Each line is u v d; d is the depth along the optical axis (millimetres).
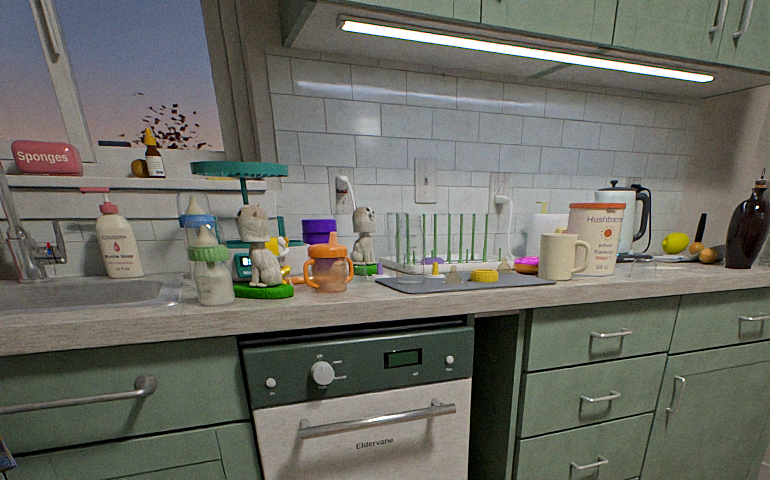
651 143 1623
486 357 1194
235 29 1146
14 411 667
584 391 1179
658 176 1689
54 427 742
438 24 978
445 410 935
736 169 1827
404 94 1258
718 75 1345
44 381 713
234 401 840
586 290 1027
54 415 736
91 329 691
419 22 968
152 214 1136
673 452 1434
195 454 846
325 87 1181
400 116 1275
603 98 1488
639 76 1357
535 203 1537
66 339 683
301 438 834
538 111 1421
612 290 1056
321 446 923
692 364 1302
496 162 1431
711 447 1506
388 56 1183
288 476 920
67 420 746
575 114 1472
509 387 1122
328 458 940
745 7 1215
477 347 1227
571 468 1275
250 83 1138
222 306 785
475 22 977
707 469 1548
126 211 1114
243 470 895
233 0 1124
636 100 1536
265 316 781
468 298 919
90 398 699
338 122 1222
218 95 1215
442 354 946
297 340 855
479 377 1246
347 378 884
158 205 1134
